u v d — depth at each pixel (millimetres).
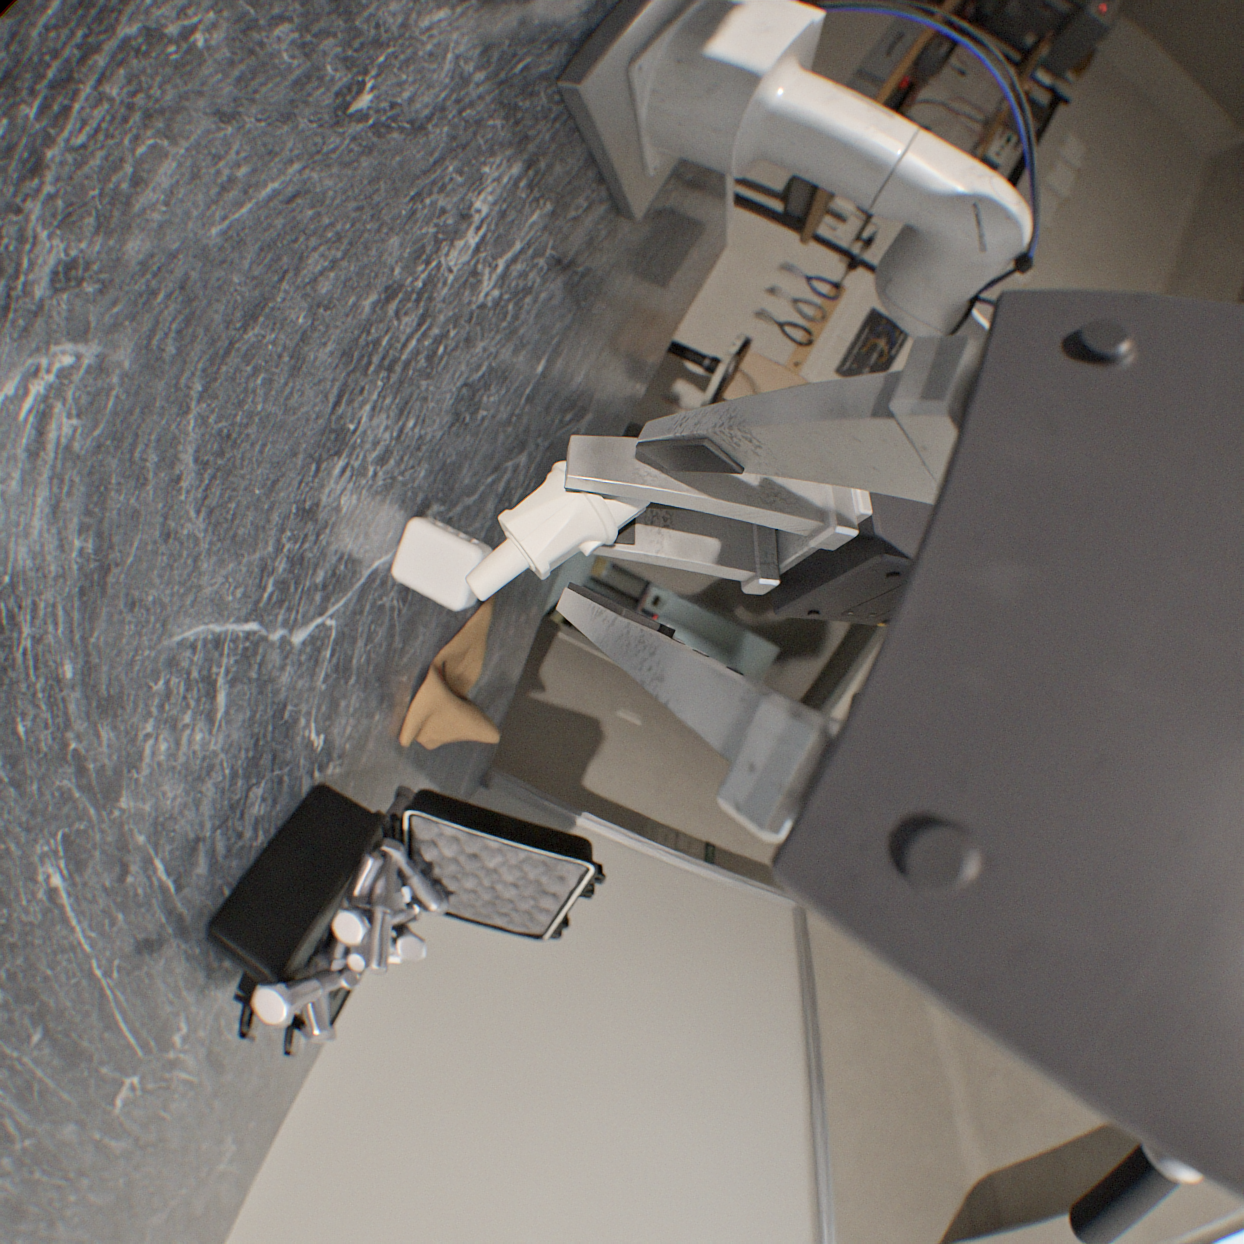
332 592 253
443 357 237
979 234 201
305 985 211
